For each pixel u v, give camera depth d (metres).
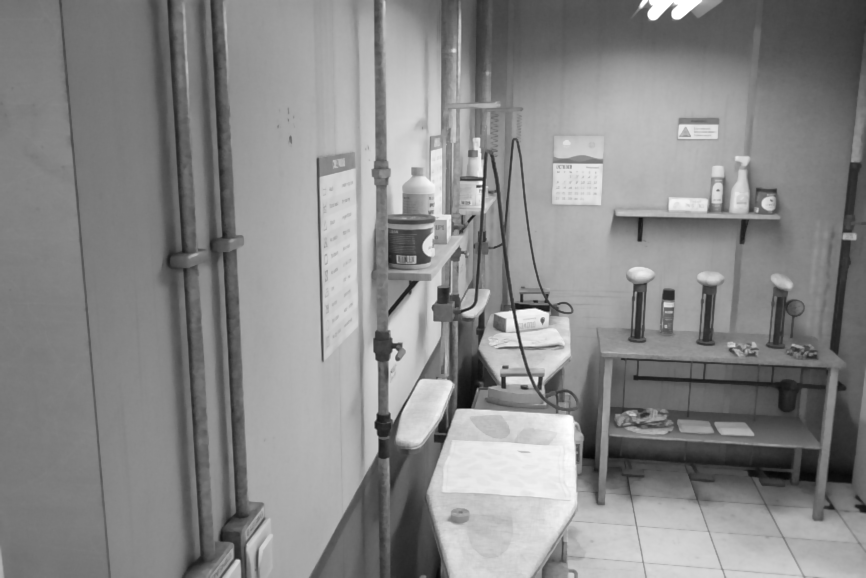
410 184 2.162
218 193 1.098
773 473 4.450
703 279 3.934
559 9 4.173
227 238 1.089
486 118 4.040
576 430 4.416
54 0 0.735
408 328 2.577
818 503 3.898
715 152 4.194
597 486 4.282
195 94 1.019
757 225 4.235
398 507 2.514
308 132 1.481
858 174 4.107
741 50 4.076
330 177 1.617
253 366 1.250
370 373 2.059
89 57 0.788
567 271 4.442
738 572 3.474
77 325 0.799
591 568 3.503
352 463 1.903
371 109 1.967
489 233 4.467
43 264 0.791
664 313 4.179
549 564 2.392
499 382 3.103
